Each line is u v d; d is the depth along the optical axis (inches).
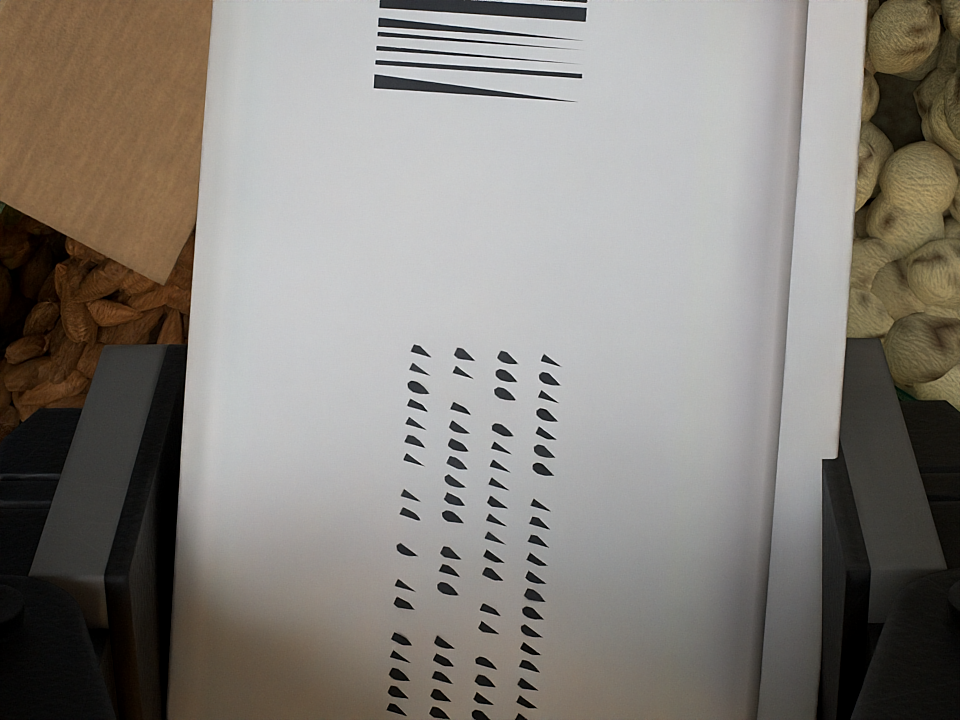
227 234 6.73
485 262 6.71
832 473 6.64
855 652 6.30
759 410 6.70
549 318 6.71
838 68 6.69
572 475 6.72
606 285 6.70
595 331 6.71
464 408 6.72
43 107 26.09
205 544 6.75
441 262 6.71
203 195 6.73
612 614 6.72
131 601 6.27
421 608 6.74
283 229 6.73
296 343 6.73
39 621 5.96
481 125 6.70
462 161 6.71
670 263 6.70
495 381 6.72
